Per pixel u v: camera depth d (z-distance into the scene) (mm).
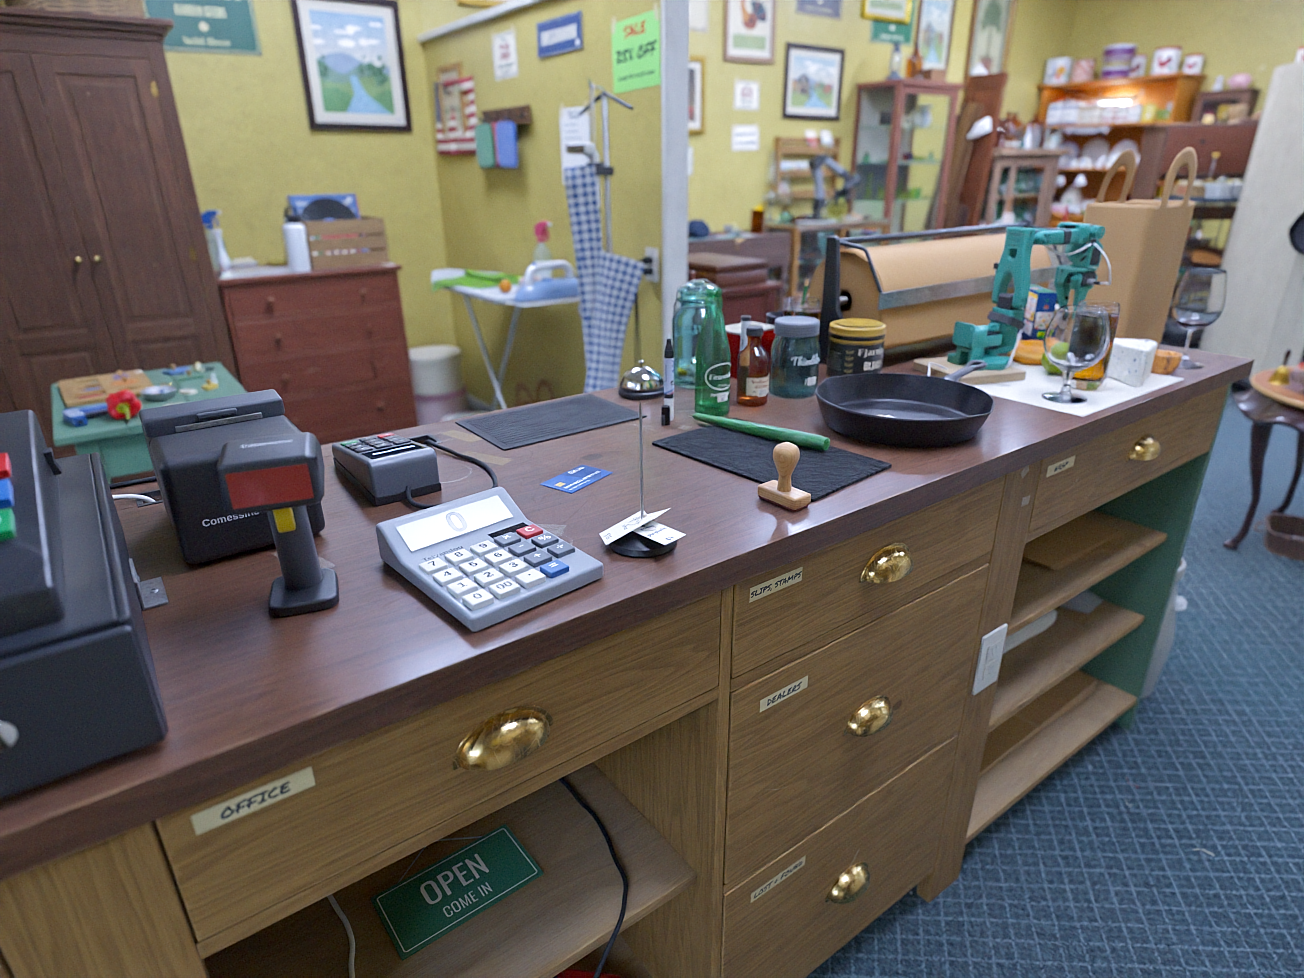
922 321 1563
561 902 1009
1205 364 1545
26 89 2721
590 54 2805
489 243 3837
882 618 1064
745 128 5260
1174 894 1511
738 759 962
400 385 3928
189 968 605
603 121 2595
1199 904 1490
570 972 1229
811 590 943
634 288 2770
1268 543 2831
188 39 3357
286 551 706
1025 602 1495
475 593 696
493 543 797
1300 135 4164
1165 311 1659
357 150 3888
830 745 1086
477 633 680
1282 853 1597
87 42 2777
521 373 3895
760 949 1150
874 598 1035
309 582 731
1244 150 5160
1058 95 7173
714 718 921
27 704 486
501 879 1039
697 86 4928
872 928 1450
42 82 2739
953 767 1366
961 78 6403
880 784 1220
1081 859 1589
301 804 618
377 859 682
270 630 688
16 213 2808
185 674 629
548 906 1004
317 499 640
